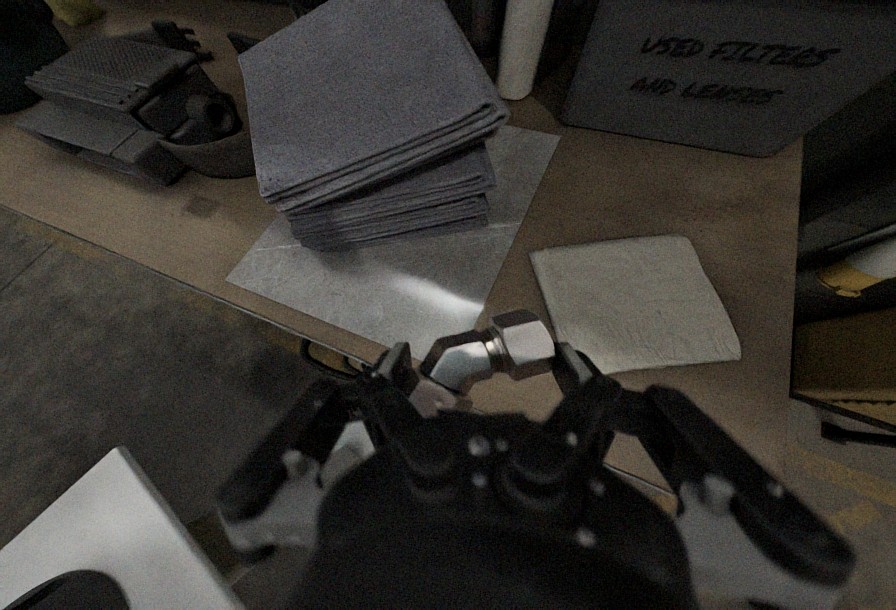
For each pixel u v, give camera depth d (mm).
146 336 1287
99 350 1278
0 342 1333
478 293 291
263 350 1219
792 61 247
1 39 430
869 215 502
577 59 426
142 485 336
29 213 388
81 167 417
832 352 697
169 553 308
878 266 511
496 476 74
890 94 365
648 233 305
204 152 349
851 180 422
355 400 120
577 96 335
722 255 288
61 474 1088
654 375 250
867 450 928
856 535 852
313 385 122
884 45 222
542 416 244
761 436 227
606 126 355
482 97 190
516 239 314
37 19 450
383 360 150
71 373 1246
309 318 296
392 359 143
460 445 85
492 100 191
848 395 653
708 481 68
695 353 247
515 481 69
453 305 288
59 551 316
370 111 221
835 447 938
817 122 281
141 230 361
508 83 377
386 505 68
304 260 323
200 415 1134
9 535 1022
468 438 88
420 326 282
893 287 611
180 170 385
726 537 63
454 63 206
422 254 314
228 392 1161
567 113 358
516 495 68
